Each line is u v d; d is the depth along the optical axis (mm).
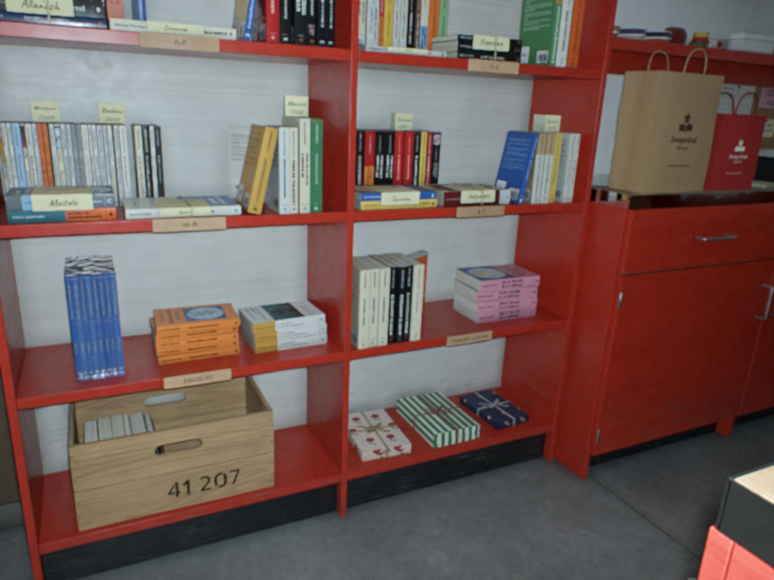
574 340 1909
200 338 1471
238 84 1546
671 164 1719
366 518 1713
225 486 1542
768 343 2139
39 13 1095
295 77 1602
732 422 2216
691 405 2045
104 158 1360
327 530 1659
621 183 1759
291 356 1522
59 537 1390
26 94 1359
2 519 1602
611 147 2168
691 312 1904
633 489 1898
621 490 1891
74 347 1319
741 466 2049
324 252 1627
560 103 1825
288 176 1376
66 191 1230
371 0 1516
